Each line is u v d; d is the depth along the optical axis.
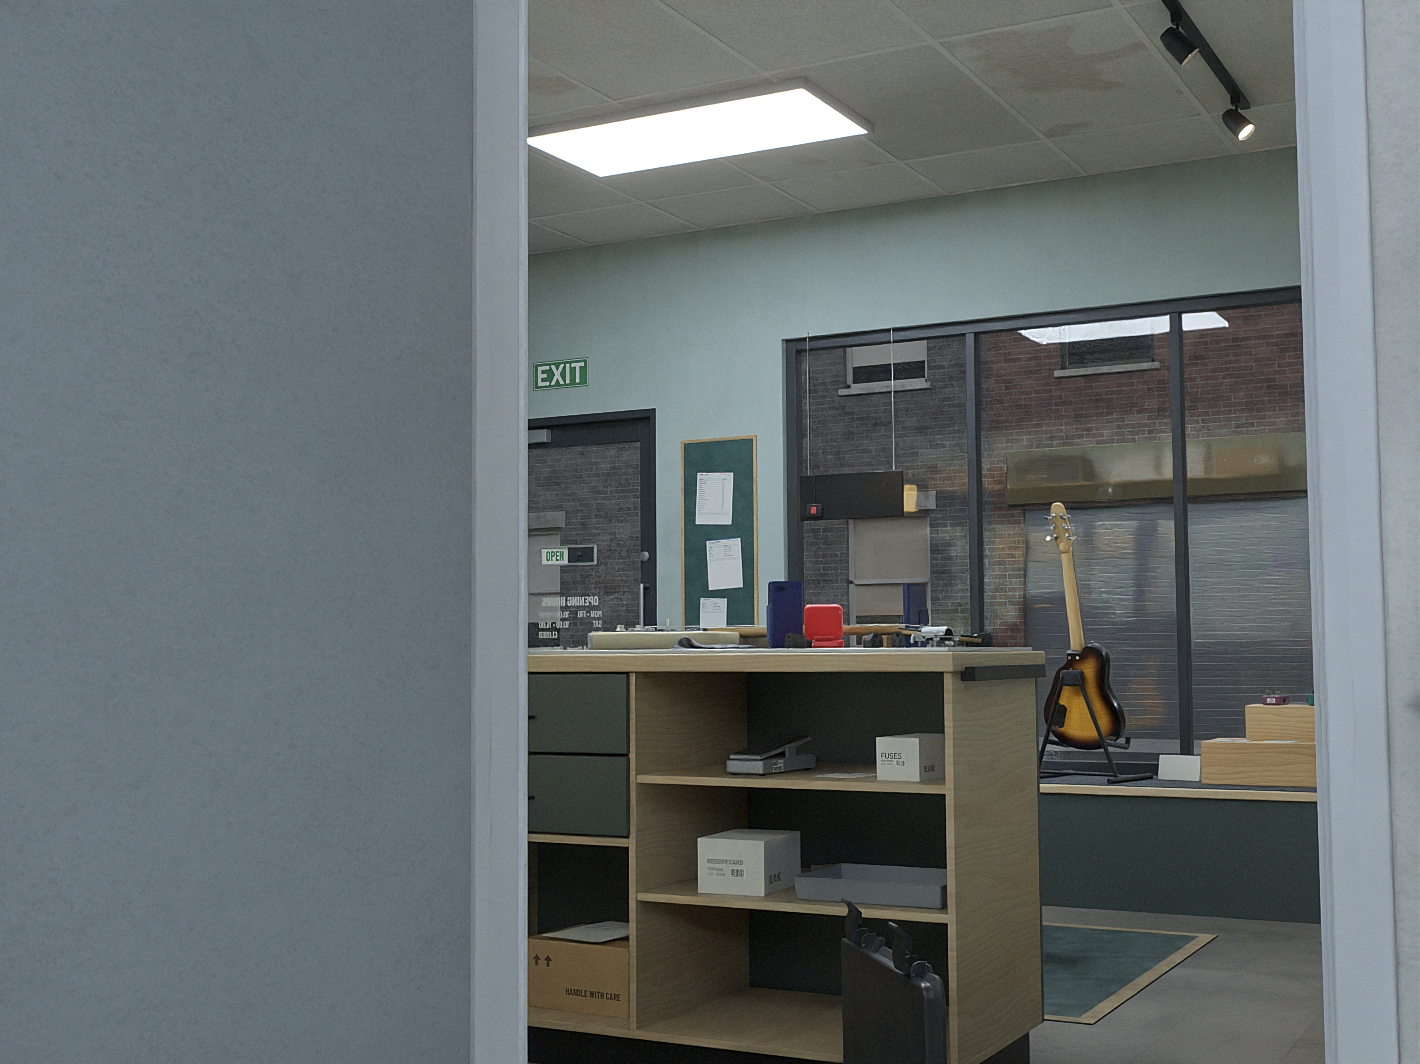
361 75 1.852
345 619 1.798
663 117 6.066
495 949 2.050
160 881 1.590
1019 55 5.554
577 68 5.649
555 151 6.469
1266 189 6.604
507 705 2.092
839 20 5.235
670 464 7.816
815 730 4.186
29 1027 1.472
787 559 7.547
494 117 2.116
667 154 6.518
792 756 3.834
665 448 7.834
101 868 1.538
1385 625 1.497
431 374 1.922
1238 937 5.586
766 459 7.581
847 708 4.149
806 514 7.380
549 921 4.526
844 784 3.549
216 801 1.648
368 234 1.850
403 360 1.886
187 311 1.645
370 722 1.821
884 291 7.353
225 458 1.675
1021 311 7.051
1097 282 6.904
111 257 1.576
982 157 6.702
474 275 2.052
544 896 4.538
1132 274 6.837
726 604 7.621
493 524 2.080
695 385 7.777
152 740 1.590
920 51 5.511
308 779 1.745
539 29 5.293
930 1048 2.612
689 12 5.161
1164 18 5.237
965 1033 3.434
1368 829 1.481
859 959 2.961
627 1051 3.825
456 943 1.915
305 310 1.770
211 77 1.682
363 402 1.833
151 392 1.606
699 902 3.697
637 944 3.767
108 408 1.566
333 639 1.782
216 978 1.638
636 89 5.864
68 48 1.548
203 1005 1.624
